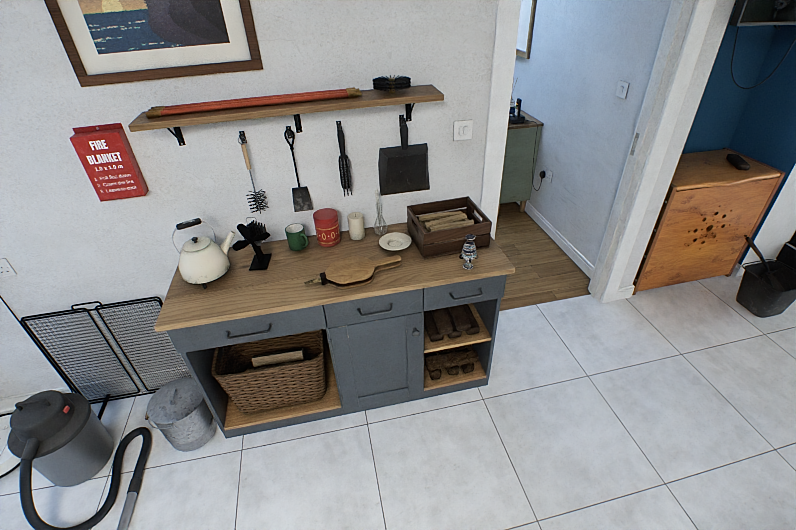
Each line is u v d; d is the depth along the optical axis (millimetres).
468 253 1609
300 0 1384
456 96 1692
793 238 2777
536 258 3072
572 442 1885
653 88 1943
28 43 1279
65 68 1342
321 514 1667
